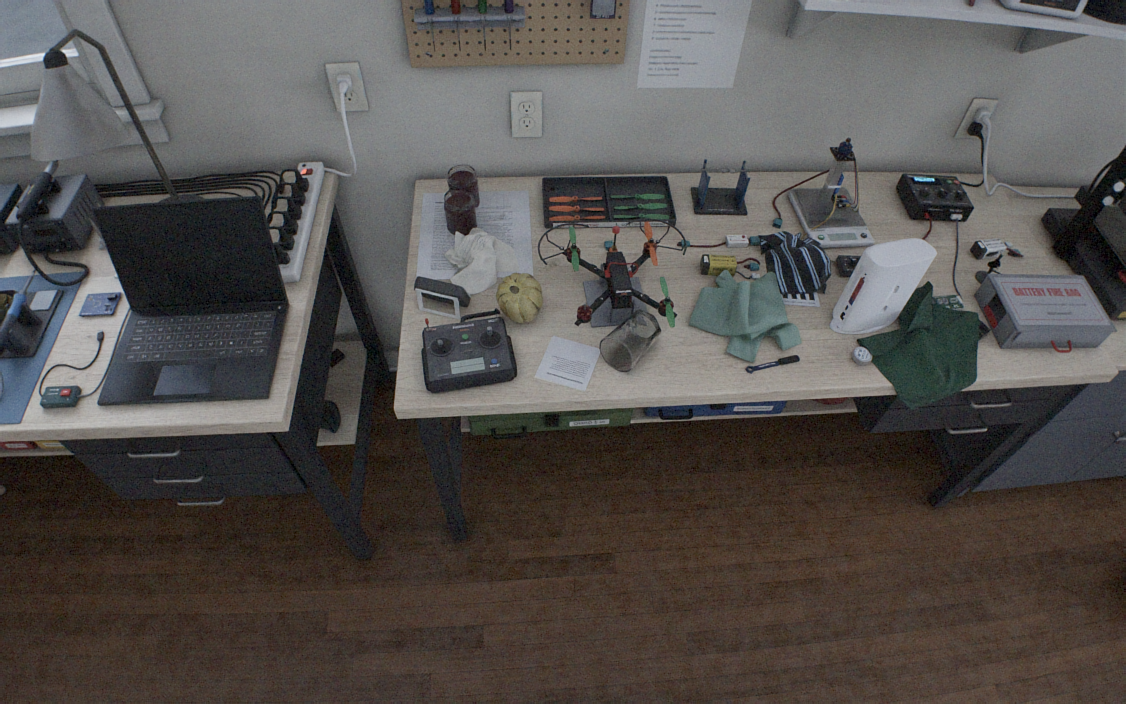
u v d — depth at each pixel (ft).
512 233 4.818
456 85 4.574
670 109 4.863
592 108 4.809
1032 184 5.667
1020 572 5.976
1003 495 6.453
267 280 4.039
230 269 3.972
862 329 4.338
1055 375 4.230
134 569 5.724
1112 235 4.780
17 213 4.008
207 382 3.776
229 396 3.728
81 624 5.399
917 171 5.489
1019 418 4.892
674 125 4.979
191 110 4.508
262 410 3.725
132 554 5.804
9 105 4.392
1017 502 6.409
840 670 5.453
